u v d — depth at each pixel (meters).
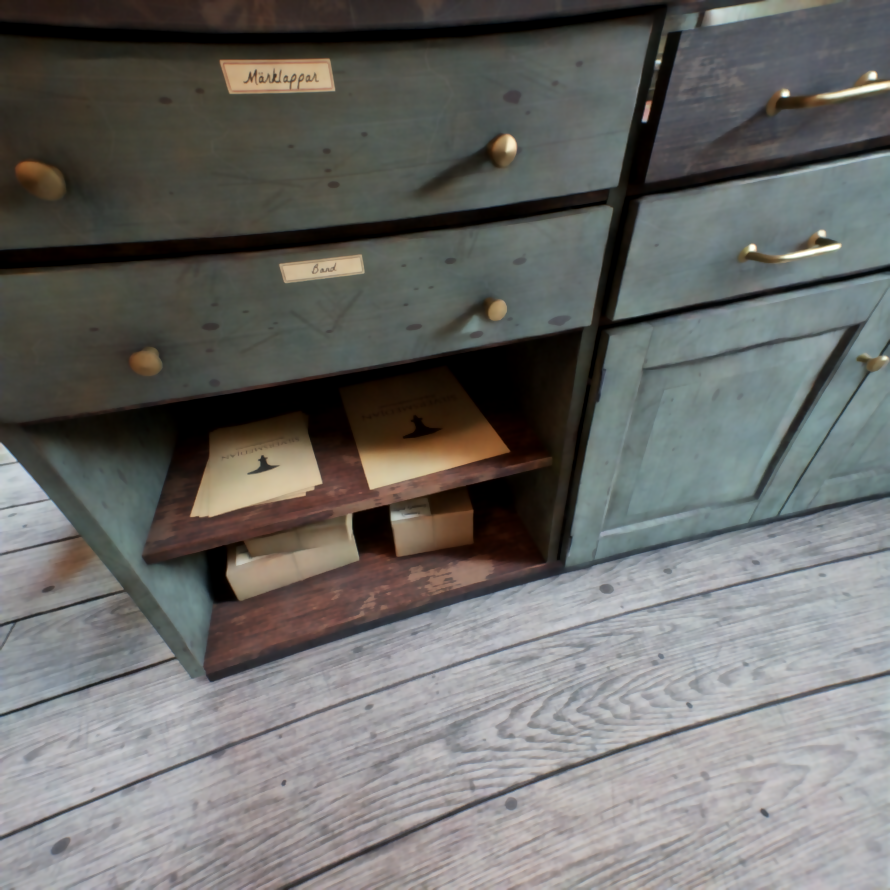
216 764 0.756
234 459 0.776
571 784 0.709
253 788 0.728
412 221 0.454
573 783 0.709
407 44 0.366
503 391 0.909
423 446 0.783
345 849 0.670
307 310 0.456
